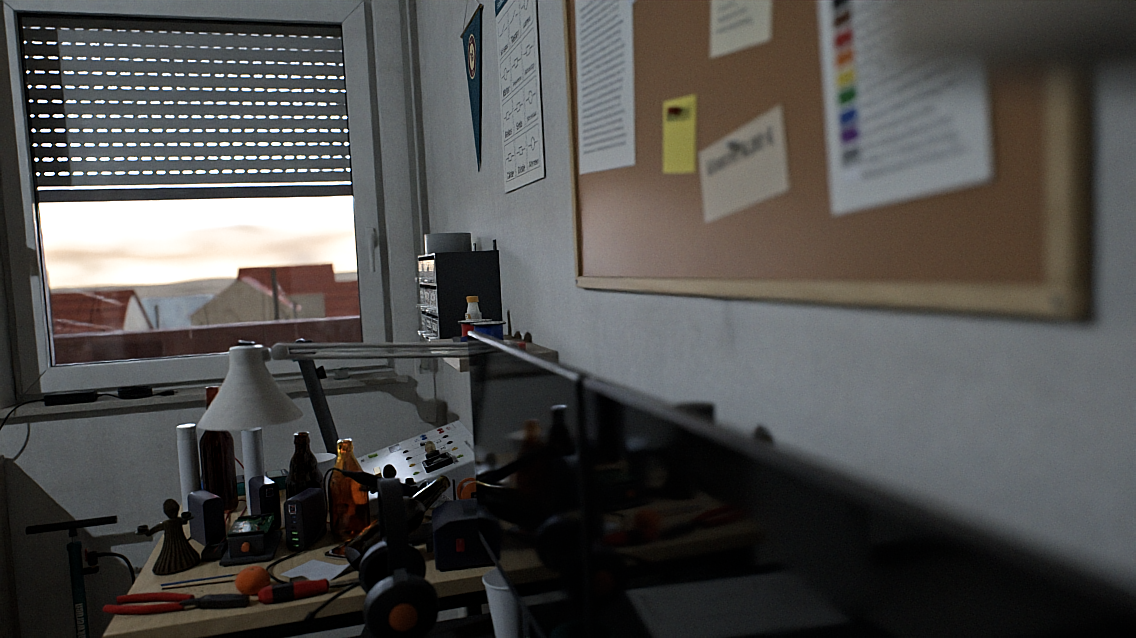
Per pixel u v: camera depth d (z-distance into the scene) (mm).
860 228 574
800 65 630
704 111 788
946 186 491
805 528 372
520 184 1517
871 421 590
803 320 664
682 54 825
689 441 486
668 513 524
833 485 350
